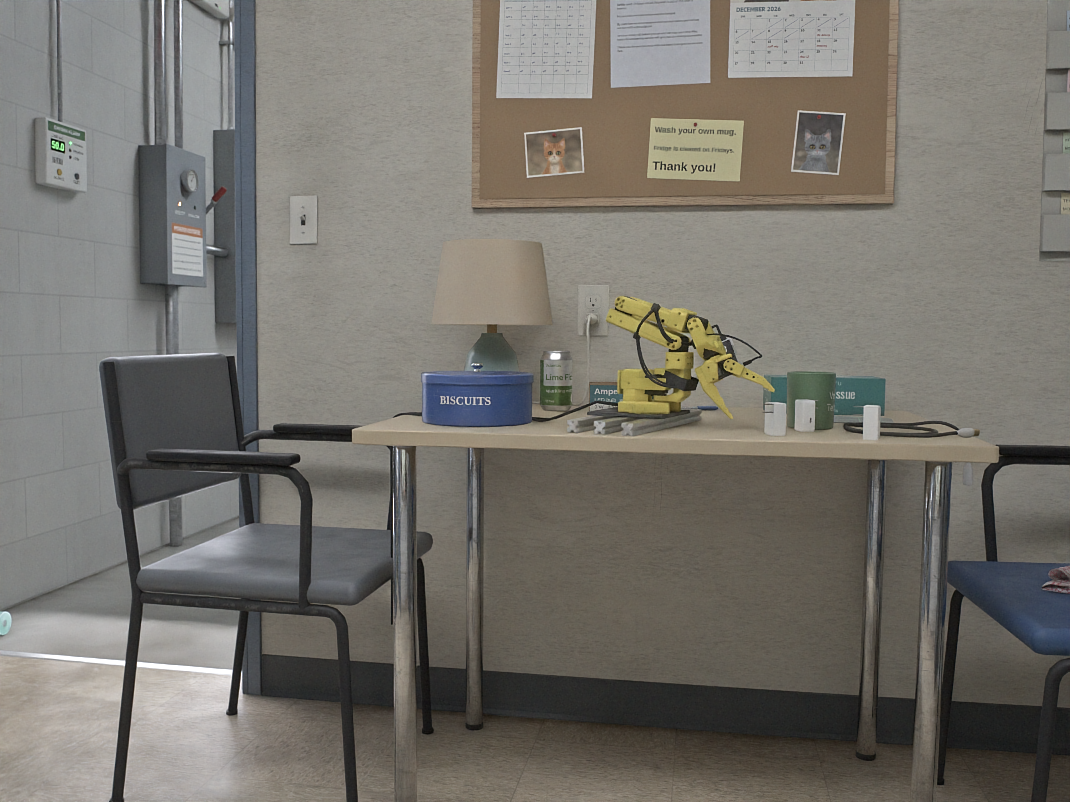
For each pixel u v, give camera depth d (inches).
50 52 127.28
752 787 75.21
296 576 68.04
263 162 90.05
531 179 85.12
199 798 72.48
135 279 148.38
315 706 90.80
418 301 88.38
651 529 86.12
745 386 83.85
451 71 86.40
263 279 90.84
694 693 86.34
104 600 125.20
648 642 86.87
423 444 61.35
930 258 80.49
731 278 83.43
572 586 87.73
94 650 105.62
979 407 80.62
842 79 80.05
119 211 143.79
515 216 86.30
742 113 81.63
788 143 81.15
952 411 81.02
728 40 81.41
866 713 79.76
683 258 84.01
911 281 80.88
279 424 86.39
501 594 88.93
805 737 84.53
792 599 84.40
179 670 99.75
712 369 62.17
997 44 78.41
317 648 92.48
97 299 139.02
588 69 83.58
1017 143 78.68
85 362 136.60
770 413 60.27
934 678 58.82
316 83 88.64
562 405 76.85
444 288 77.34
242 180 90.04
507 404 64.67
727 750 81.94
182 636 111.00
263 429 91.88
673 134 82.72
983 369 80.36
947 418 81.13
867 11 79.33
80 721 86.35
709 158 82.34
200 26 165.43
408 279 88.41
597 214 85.04
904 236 80.73
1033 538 80.58
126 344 146.43
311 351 90.51
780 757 80.59
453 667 90.23
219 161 170.93
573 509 87.22
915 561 82.38
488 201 86.00
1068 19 77.10
